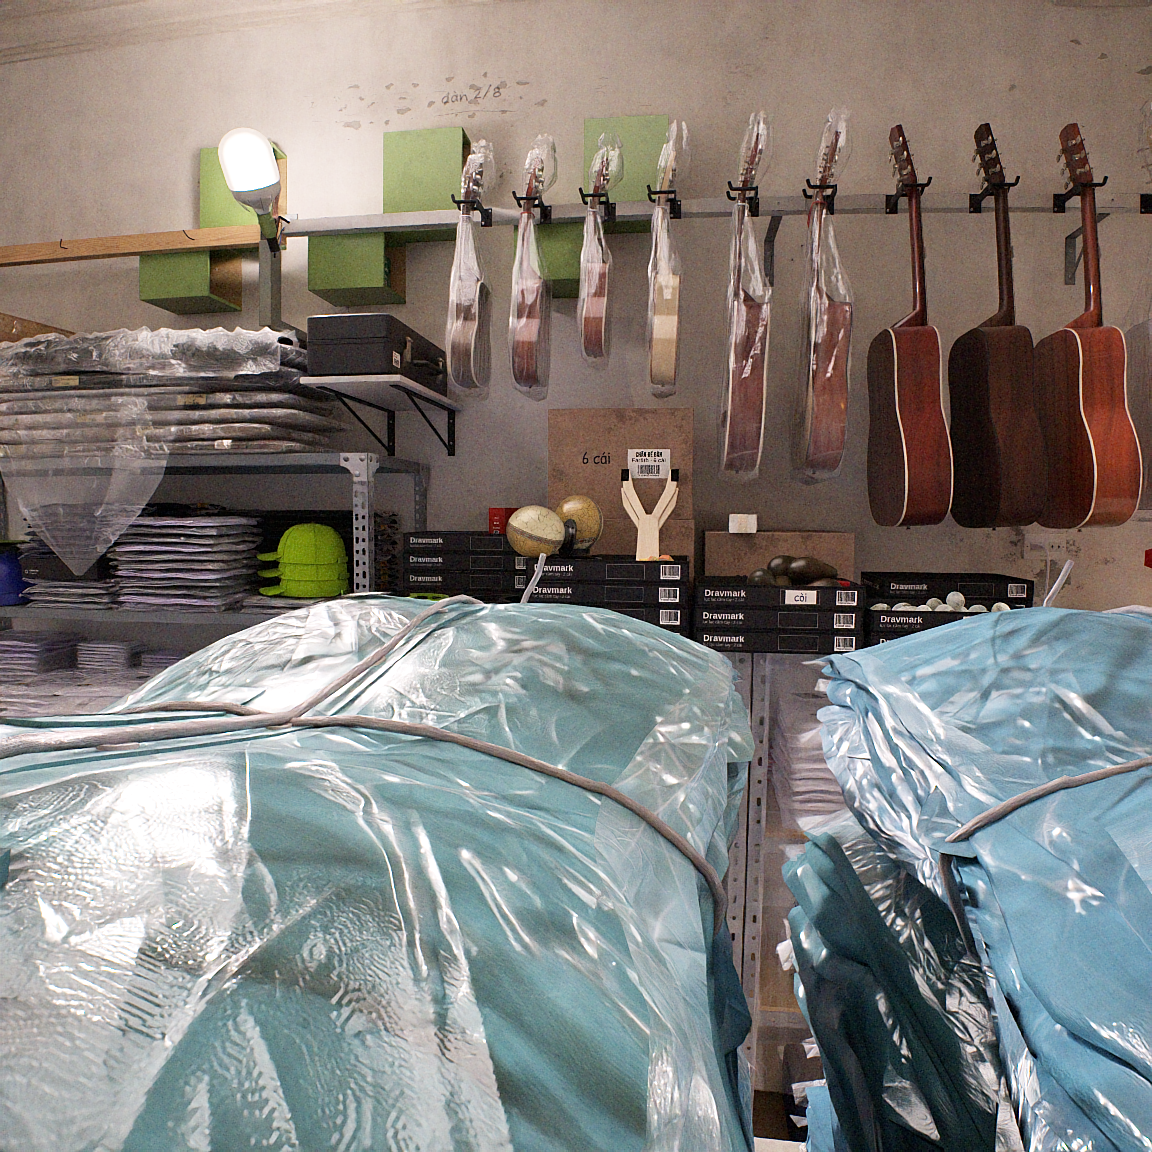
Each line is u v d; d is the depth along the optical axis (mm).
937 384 1894
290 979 88
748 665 1896
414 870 123
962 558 2345
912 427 1882
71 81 2609
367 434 2557
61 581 2207
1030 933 176
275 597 2184
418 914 111
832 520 2387
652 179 2282
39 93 2628
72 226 2645
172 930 90
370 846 127
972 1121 252
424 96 2455
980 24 2224
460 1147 76
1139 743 249
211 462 2107
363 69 2474
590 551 2102
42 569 2189
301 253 2544
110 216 2623
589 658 327
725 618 1811
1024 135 2233
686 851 232
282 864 112
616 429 2073
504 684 289
